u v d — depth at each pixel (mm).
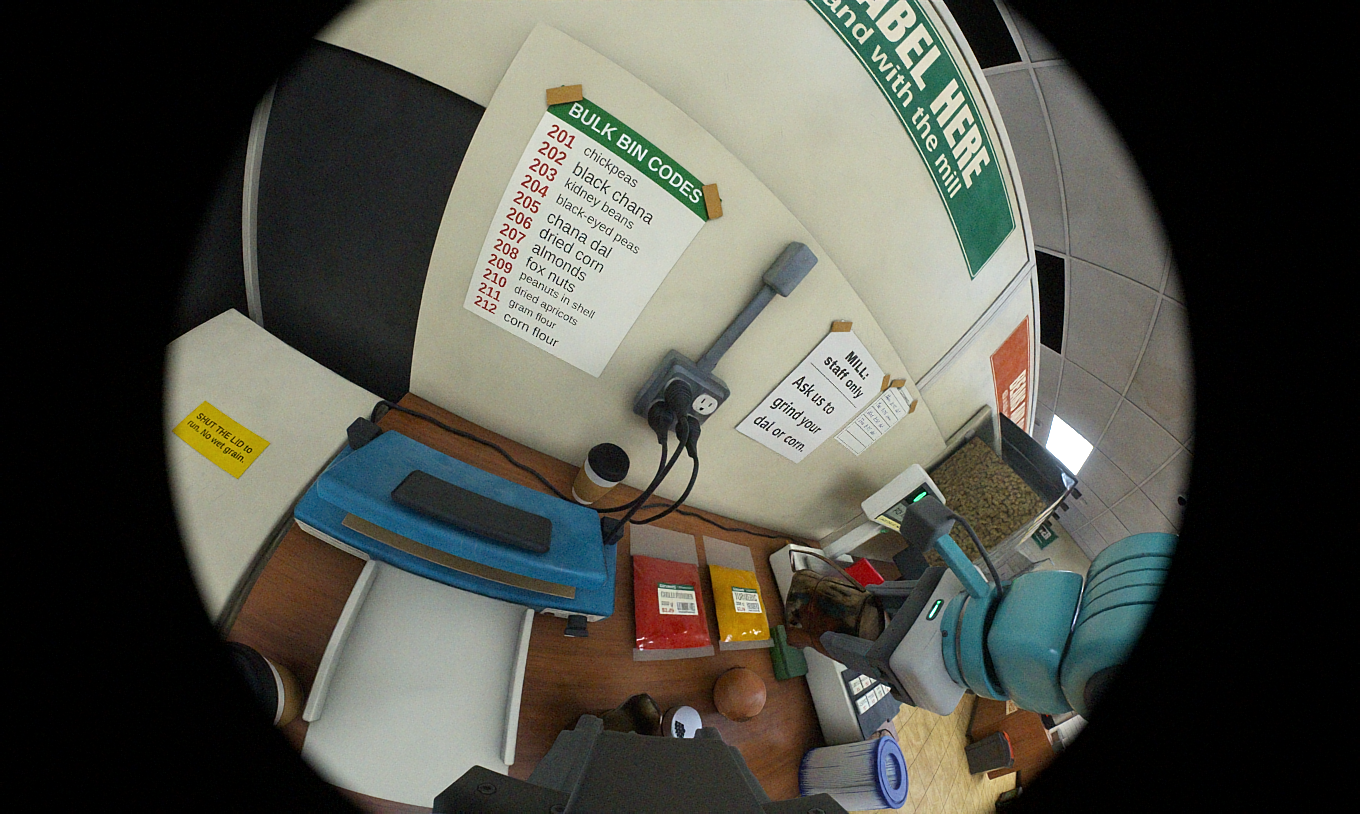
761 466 533
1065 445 1914
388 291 278
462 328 304
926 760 1044
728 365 386
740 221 275
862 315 358
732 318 344
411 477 179
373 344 315
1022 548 3432
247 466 134
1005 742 966
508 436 417
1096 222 543
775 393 422
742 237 286
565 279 291
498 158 205
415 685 127
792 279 291
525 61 153
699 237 282
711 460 503
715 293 323
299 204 172
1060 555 2738
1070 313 1066
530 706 189
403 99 155
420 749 94
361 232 225
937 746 1196
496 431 408
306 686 77
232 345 156
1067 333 1190
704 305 331
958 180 253
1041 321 1395
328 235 211
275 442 173
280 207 160
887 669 119
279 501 151
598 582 228
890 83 188
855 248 317
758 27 162
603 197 245
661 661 305
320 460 209
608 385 383
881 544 1003
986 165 234
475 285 276
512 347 331
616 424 427
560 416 406
